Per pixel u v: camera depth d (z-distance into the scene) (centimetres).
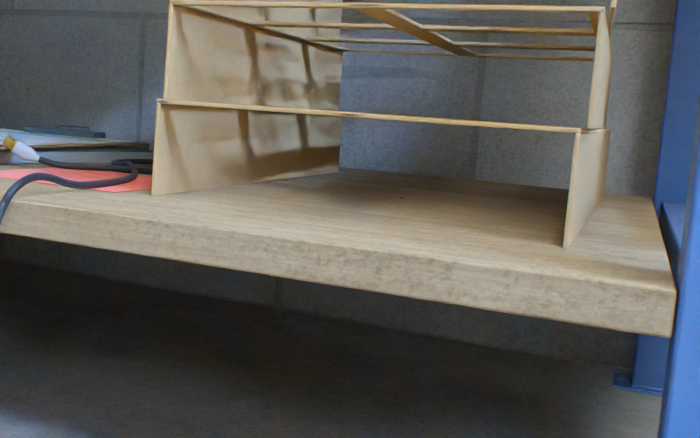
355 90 122.7
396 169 120.8
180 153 71.7
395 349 112.1
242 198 71.4
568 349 112.5
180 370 97.3
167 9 134.8
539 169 112.8
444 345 115.7
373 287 50.1
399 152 120.5
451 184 101.7
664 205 94.2
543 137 112.4
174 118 70.2
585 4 109.4
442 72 117.4
